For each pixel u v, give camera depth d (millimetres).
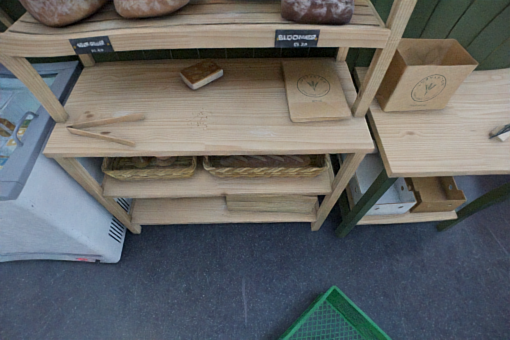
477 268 1447
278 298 1389
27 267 1456
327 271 1462
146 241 1555
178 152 861
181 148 861
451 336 1276
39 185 862
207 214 1476
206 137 886
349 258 1499
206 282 1433
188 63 1097
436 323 1300
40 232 1026
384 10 962
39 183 863
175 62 1101
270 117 935
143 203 1514
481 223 1594
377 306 1355
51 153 854
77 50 673
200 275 1452
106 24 713
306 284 1426
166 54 1095
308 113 912
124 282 1426
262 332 1300
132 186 1191
